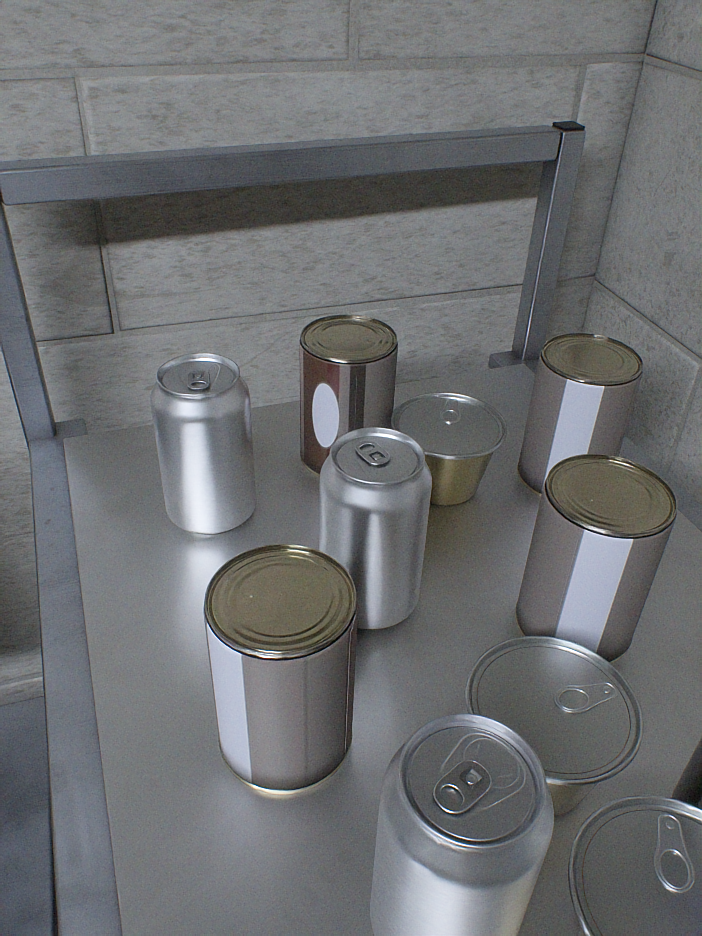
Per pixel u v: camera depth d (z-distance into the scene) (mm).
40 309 698
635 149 761
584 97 738
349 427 595
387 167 632
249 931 360
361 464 451
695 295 715
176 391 507
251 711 375
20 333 610
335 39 644
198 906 368
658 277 759
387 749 437
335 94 668
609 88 740
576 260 842
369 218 743
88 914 367
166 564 548
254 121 661
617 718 391
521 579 546
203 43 616
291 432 681
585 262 848
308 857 388
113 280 704
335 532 458
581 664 417
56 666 480
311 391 590
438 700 464
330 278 767
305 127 676
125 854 387
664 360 772
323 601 377
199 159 581
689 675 484
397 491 437
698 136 681
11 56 583
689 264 716
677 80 694
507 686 404
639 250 779
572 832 402
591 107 745
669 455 790
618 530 424
